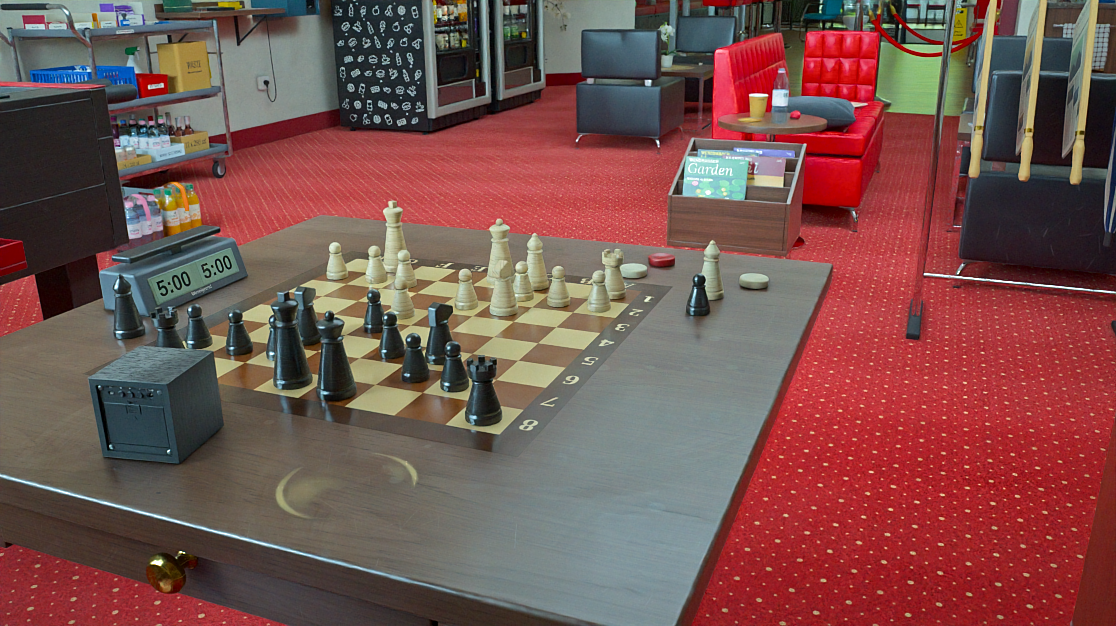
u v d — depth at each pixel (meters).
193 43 5.172
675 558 0.605
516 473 0.711
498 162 5.835
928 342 2.904
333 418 0.803
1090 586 1.384
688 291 1.120
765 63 4.853
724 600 1.710
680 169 3.202
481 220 4.433
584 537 0.629
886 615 1.663
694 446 0.749
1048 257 3.253
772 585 1.750
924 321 3.081
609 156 5.995
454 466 0.722
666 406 0.820
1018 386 2.585
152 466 0.726
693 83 7.679
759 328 0.999
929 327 3.028
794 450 2.250
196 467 0.724
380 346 0.929
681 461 0.726
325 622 0.696
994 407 2.461
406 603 0.593
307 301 0.959
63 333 1.005
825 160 4.126
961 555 1.832
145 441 0.728
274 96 6.674
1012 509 1.988
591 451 0.743
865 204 4.673
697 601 0.588
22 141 1.504
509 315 1.045
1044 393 2.540
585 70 6.087
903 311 3.175
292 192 5.068
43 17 4.566
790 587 1.744
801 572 1.787
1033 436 2.303
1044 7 2.615
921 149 6.150
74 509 0.692
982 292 3.358
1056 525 1.927
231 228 4.339
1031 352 2.818
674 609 0.555
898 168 5.545
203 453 0.745
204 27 5.169
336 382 0.832
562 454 0.739
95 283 1.735
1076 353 2.806
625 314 1.044
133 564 0.762
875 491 2.066
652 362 0.914
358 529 0.640
